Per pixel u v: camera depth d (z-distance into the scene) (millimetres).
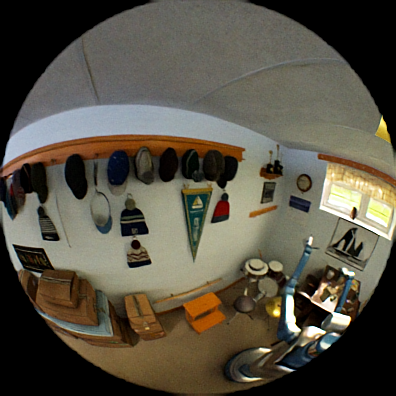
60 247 546
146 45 171
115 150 669
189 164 860
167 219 995
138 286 996
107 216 751
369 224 593
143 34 117
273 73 272
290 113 563
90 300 527
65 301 298
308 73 176
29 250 289
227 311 1382
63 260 560
